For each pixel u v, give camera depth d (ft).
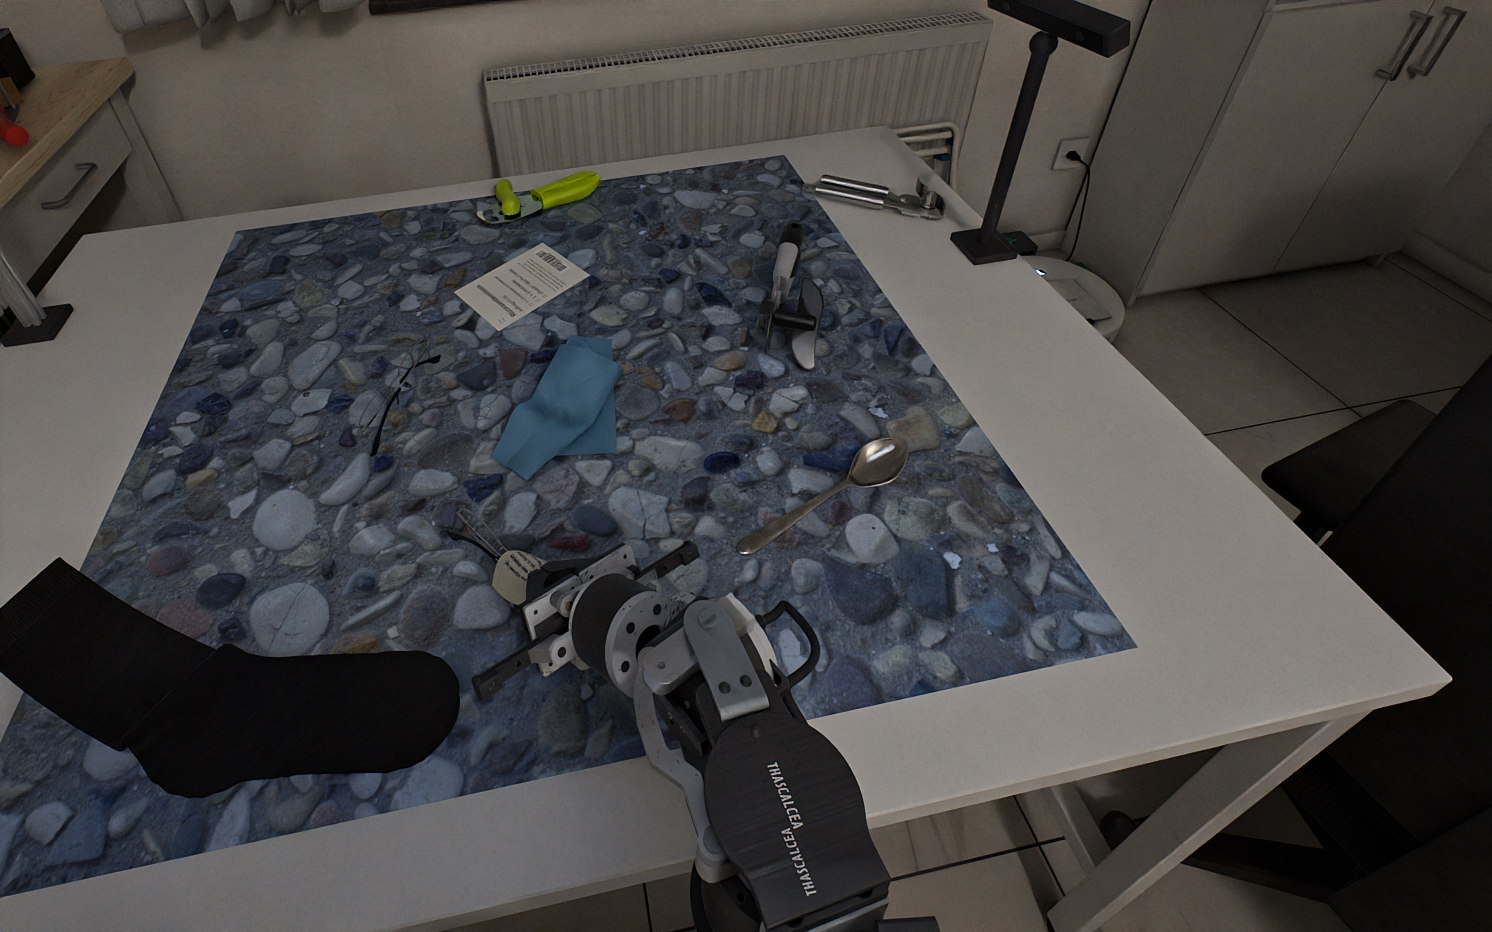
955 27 5.328
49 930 1.487
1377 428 2.701
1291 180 5.813
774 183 3.607
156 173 5.010
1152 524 2.051
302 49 4.974
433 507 2.233
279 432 2.510
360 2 4.224
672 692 1.217
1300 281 6.616
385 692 1.804
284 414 2.575
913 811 1.587
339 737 1.731
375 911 1.481
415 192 3.746
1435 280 6.522
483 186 3.754
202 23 4.122
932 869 3.485
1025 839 3.550
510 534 2.144
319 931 1.461
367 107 5.282
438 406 2.562
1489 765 1.928
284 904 1.498
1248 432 5.351
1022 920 3.319
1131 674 1.748
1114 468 2.203
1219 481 2.147
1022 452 2.268
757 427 2.405
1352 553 2.106
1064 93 6.217
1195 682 1.726
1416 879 2.153
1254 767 2.109
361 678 1.836
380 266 3.247
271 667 1.871
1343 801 2.410
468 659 1.865
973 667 1.779
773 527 2.095
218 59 4.921
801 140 3.943
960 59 5.505
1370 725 2.183
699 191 3.589
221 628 1.969
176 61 4.884
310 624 1.963
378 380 2.681
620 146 5.435
